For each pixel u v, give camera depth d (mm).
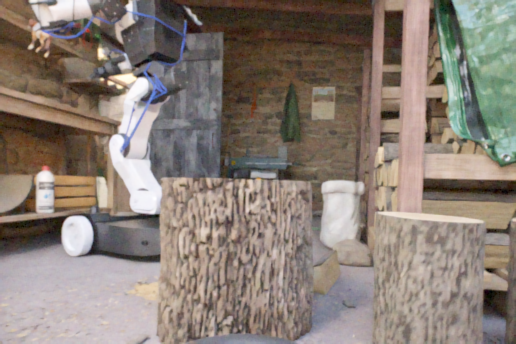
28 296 1106
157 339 831
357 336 879
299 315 847
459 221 677
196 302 756
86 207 2196
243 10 4154
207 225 737
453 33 994
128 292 1173
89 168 2517
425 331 666
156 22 1670
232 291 749
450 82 982
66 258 1648
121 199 4140
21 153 2186
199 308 748
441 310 659
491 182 1073
